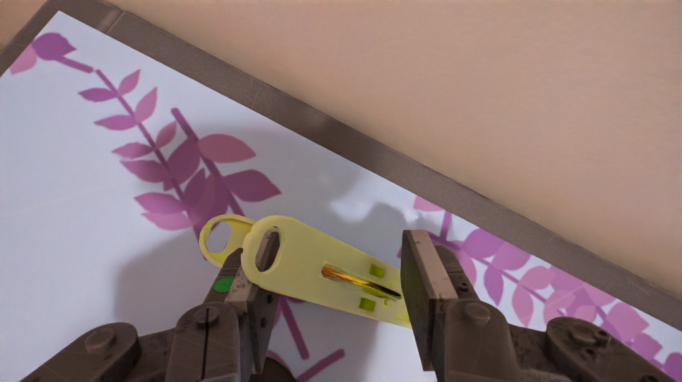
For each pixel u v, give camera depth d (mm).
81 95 151
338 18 124
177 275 141
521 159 150
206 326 74
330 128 166
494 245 162
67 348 70
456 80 125
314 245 101
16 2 257
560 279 163
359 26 123
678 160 113
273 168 156
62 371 65
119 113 152
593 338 68
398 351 146
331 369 141
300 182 156
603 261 171
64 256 137
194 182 150
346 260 111
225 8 149
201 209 148
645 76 93
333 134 166
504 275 159
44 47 153
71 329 132
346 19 123
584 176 141
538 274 162
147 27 165
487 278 158
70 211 141
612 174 133
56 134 146
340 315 146
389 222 157
